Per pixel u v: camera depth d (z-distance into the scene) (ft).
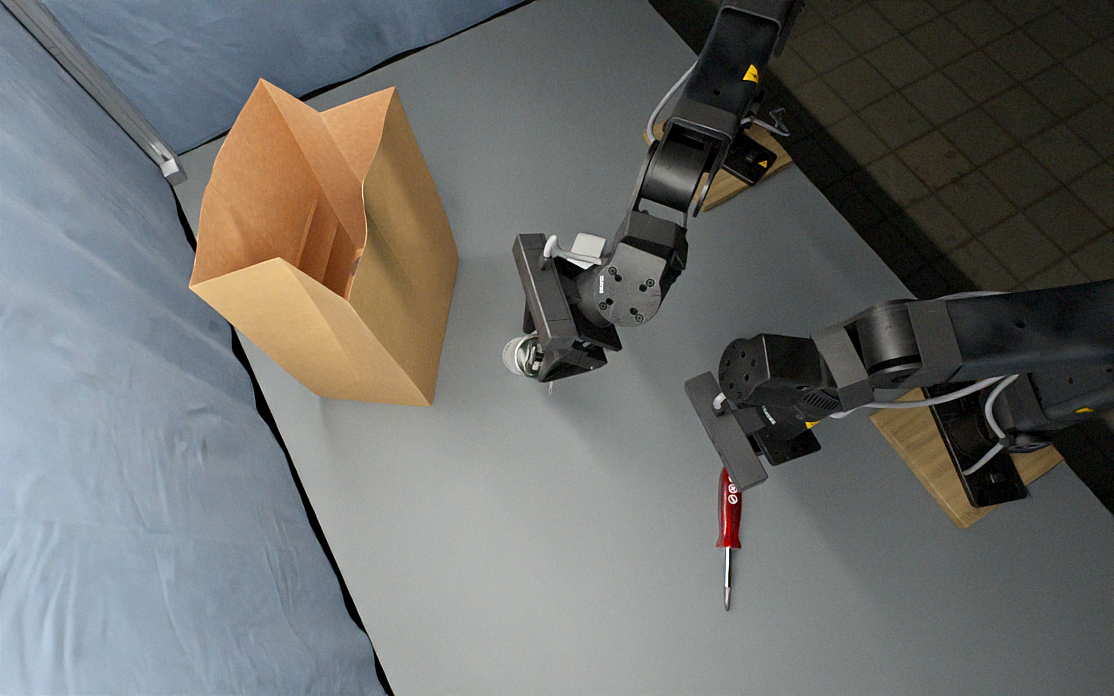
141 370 1.904
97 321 1.842
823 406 1.836
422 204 2.460
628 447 2.785
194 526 1.712
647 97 3.521
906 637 2.486
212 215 1.962
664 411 2.844
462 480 2.741
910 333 1.557
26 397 1.341
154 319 2.218
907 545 2.615
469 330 3.006
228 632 1.609
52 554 1.159
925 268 6.203
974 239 6.316
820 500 2.688
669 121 1.733
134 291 2.164
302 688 1.791
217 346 2.745
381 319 2.083
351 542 2.651
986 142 6.758
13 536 1.091
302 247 2.563
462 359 2.951
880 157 6.705
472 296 3.073
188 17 2.879
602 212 3.243
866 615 2.518
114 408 1.652
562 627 2.517
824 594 2.549
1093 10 7.449
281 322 2.155
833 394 1.797
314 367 2.513
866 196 6.525
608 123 3.457
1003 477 2.593
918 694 2.412
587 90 3.546
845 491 2.700
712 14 7.513
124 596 1.301
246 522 2.061
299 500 2.685
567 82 3.569
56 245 1.800
